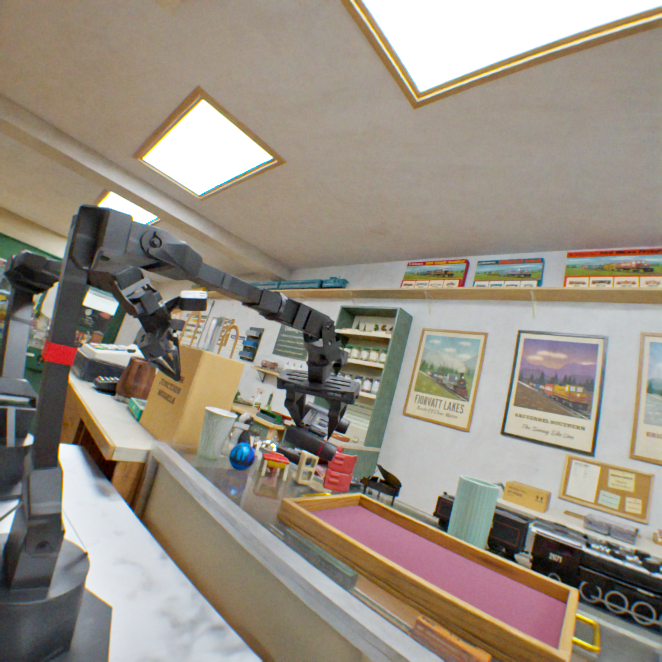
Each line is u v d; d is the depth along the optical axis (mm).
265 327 4432
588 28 999
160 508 693
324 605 360
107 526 532
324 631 369
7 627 229
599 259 2079
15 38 1646
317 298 3949
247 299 449
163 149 2494
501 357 2383
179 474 648
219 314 5407
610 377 1899
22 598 243
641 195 1613
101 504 597
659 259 1843
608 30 975
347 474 808
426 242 2828
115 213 297
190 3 1307
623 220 1835
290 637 393
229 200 3062
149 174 2949
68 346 298
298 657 376
